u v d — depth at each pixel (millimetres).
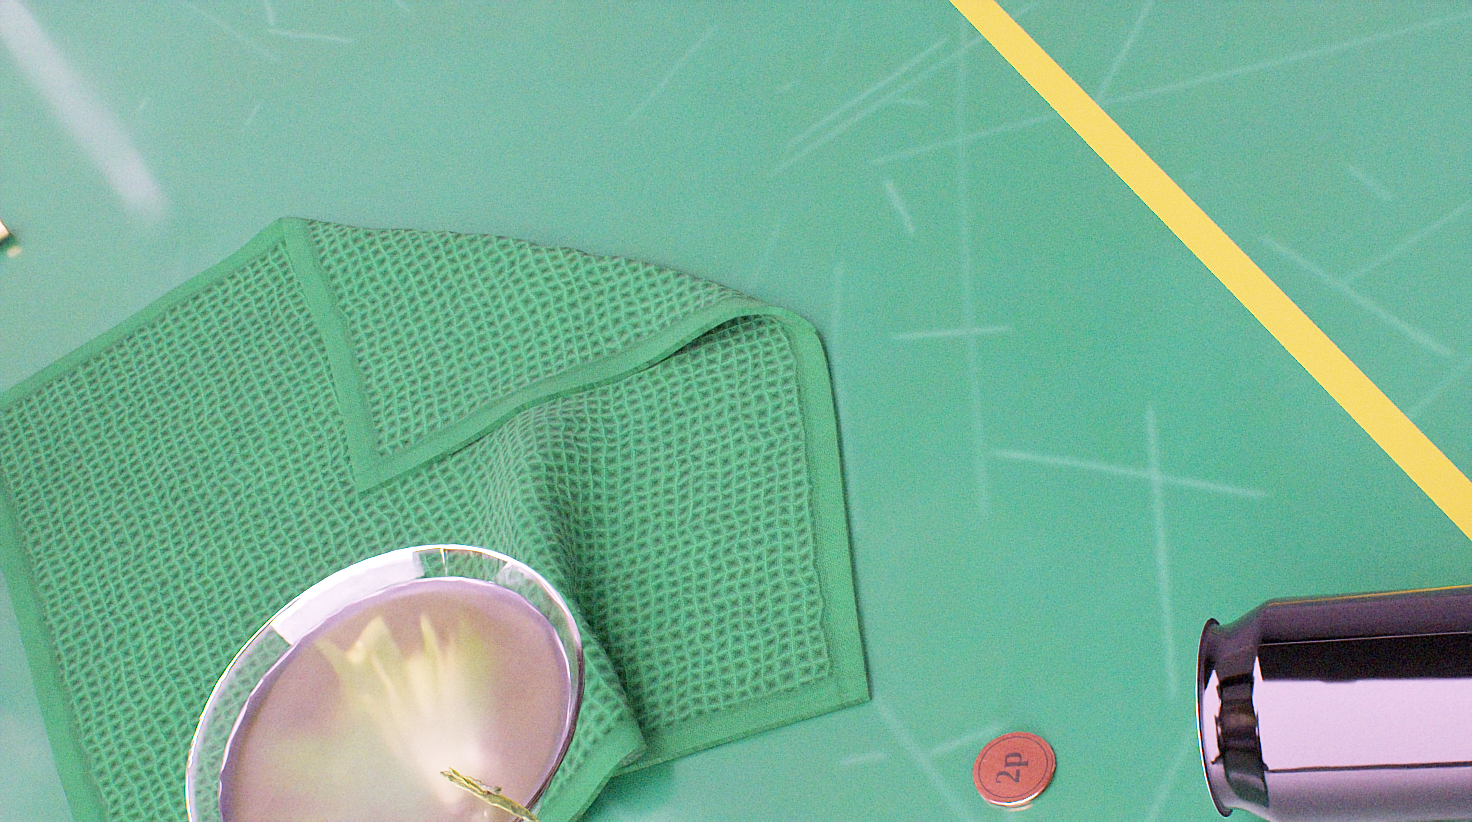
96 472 1069
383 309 1063
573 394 999
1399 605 751
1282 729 745
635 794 883
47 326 1142
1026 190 990
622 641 921
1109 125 996
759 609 909
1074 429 913
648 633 919
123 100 1224
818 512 926
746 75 1085
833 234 1011
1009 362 942
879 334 972
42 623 1026
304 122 1167
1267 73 984
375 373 1043
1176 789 813
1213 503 874
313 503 1015
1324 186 941
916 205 1005
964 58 1046
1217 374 906
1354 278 911
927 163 1017
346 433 1028
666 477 961
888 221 1005
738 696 889
